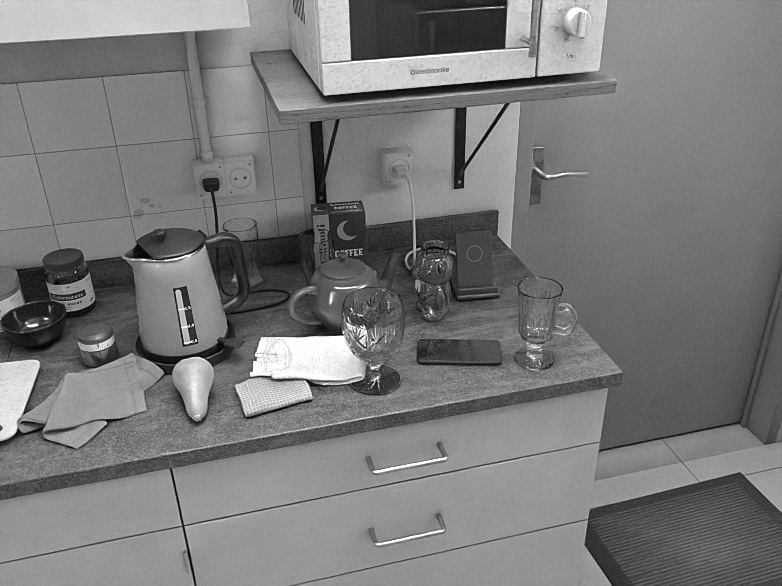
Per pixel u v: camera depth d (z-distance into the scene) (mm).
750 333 2390
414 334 1448
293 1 1313
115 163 1525
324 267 1428
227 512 1280
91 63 1433
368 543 1402
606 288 2156
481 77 1204
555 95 1245
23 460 1162
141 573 1295
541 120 1853
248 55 1498
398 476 1341
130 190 1559
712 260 2207
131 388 1294
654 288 2201
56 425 1203
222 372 1352
